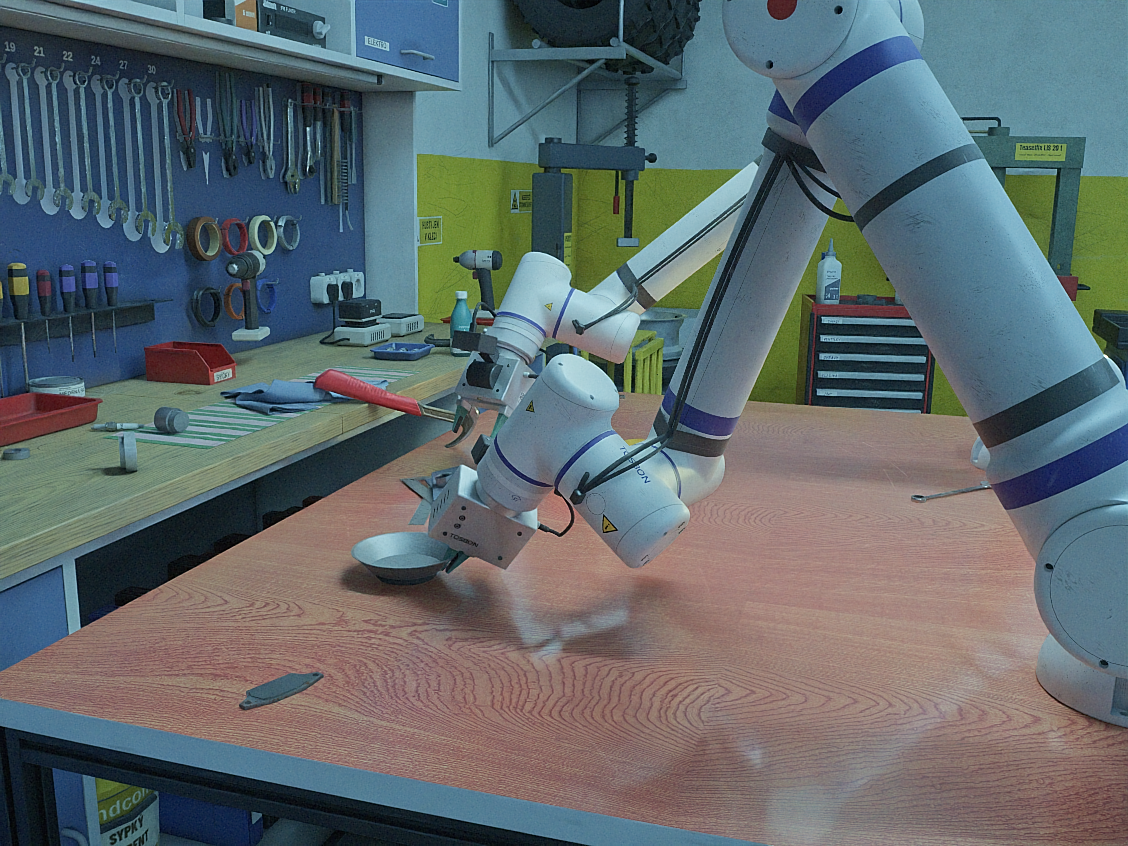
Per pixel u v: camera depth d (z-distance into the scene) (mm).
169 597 1357
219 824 1943
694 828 883
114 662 1168
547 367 1260
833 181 1028
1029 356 925
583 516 1256
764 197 1176
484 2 4147
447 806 945
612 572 1478
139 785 1061
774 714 1080
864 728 1054
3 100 1929
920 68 976
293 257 2920
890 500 1849
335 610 1327
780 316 1261
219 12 2246
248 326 2512
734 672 1174
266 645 1221
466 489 1340
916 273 969
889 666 1195
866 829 884
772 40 989
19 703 1074
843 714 1082
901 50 973
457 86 3106
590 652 1220
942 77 4924
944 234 946
